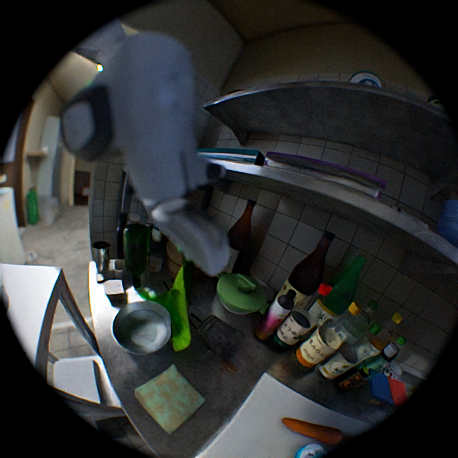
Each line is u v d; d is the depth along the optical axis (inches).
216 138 28.14
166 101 2.89
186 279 11.82
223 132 26.73
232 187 25.43
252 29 14.21
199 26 10.69
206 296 18.19
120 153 4.98
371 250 11.91
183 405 4.63
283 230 19.54
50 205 39.28
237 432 3.25
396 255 9.66
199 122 28.85
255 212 22.48
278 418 4.40
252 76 20.82
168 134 3.72
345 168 7.39
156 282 16.88
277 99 10.84
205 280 21.60
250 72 21.01
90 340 12.06
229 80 25.28
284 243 19.48
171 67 2.22
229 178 21.97
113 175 20.28
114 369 5.04
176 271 18.68
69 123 2.02
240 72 22.83
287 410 5.06
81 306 24.62
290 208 18.77
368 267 12.05
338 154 13.83
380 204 5.65
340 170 7.37
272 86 9.40
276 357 11.28
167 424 2.90
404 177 8.46
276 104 11.77
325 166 8.01
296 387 7.65
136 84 2.10
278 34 13.82
